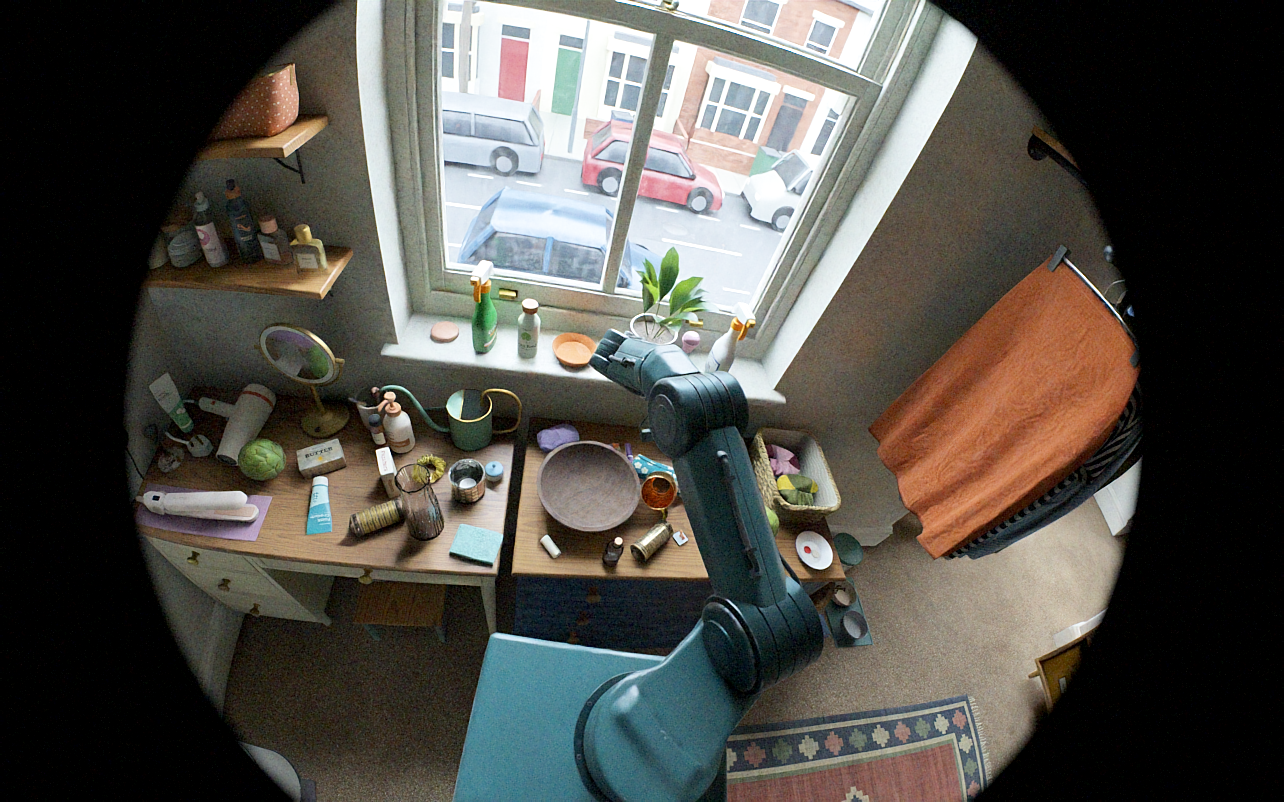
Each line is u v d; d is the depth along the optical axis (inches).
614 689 16.12
